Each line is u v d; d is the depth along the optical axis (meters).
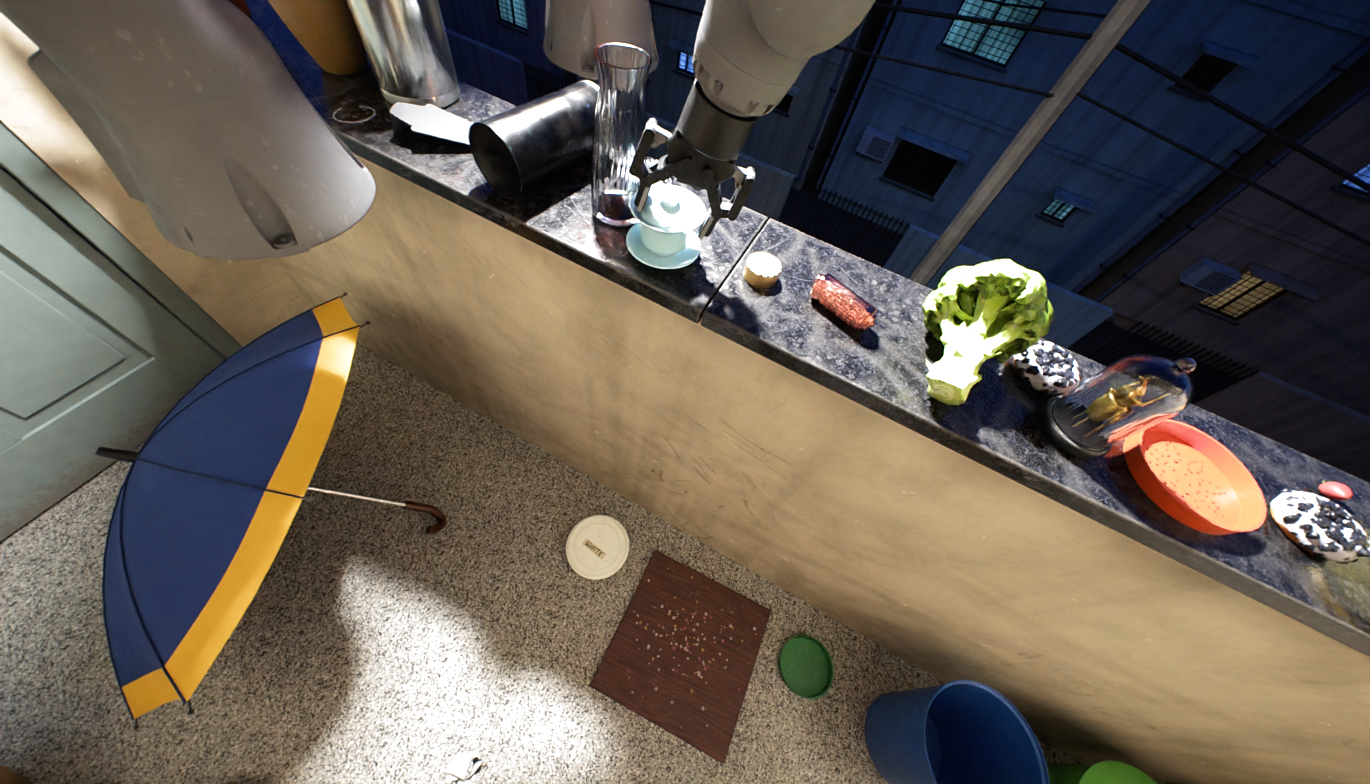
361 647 1.082
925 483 0.665
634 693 1.097
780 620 1.242
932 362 0.604
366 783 0.957
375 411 1.410
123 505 0.787
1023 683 0.989
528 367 1.030
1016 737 0.944
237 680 1.018
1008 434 0.556
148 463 0.790
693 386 0.770
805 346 0.589
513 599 1.181
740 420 0.777
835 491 0.795
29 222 0.908
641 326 0.719
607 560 1.219
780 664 1.169
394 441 1.367
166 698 0.778
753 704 1.128
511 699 1.067
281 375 0.826
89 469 1.180
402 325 1.218
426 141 0.707
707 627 1.197
